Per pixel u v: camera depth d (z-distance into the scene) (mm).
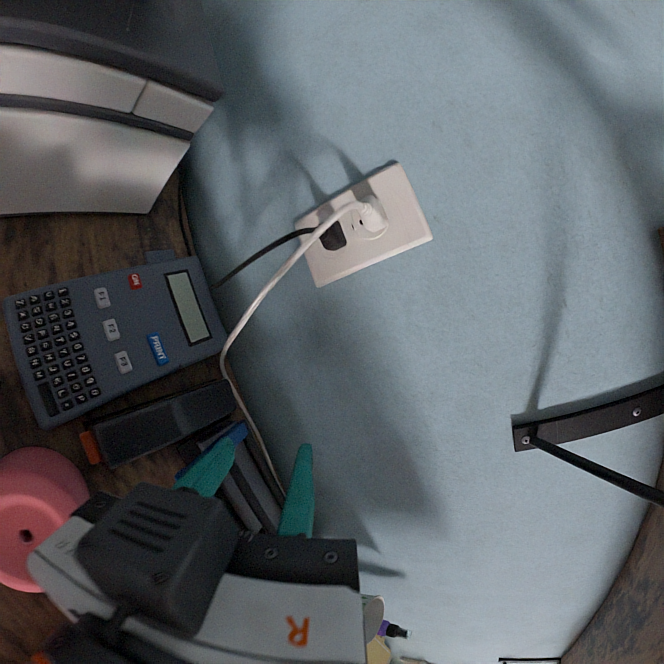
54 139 83
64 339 127
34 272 128
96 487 133
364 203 153
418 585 250
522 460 160
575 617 114
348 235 198
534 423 149
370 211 160
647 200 76
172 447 206
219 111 250
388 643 358
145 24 69
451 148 144
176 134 148
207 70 116
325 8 145
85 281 149
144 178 176
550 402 143
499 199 138
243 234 267
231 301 301
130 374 167
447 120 139
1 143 52
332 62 165
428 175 159
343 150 186
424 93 140
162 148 154
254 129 228
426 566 235
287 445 307
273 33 182
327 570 52
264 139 224
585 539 124
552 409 143
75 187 133
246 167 245
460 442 188
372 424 231
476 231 152
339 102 175
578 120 88
